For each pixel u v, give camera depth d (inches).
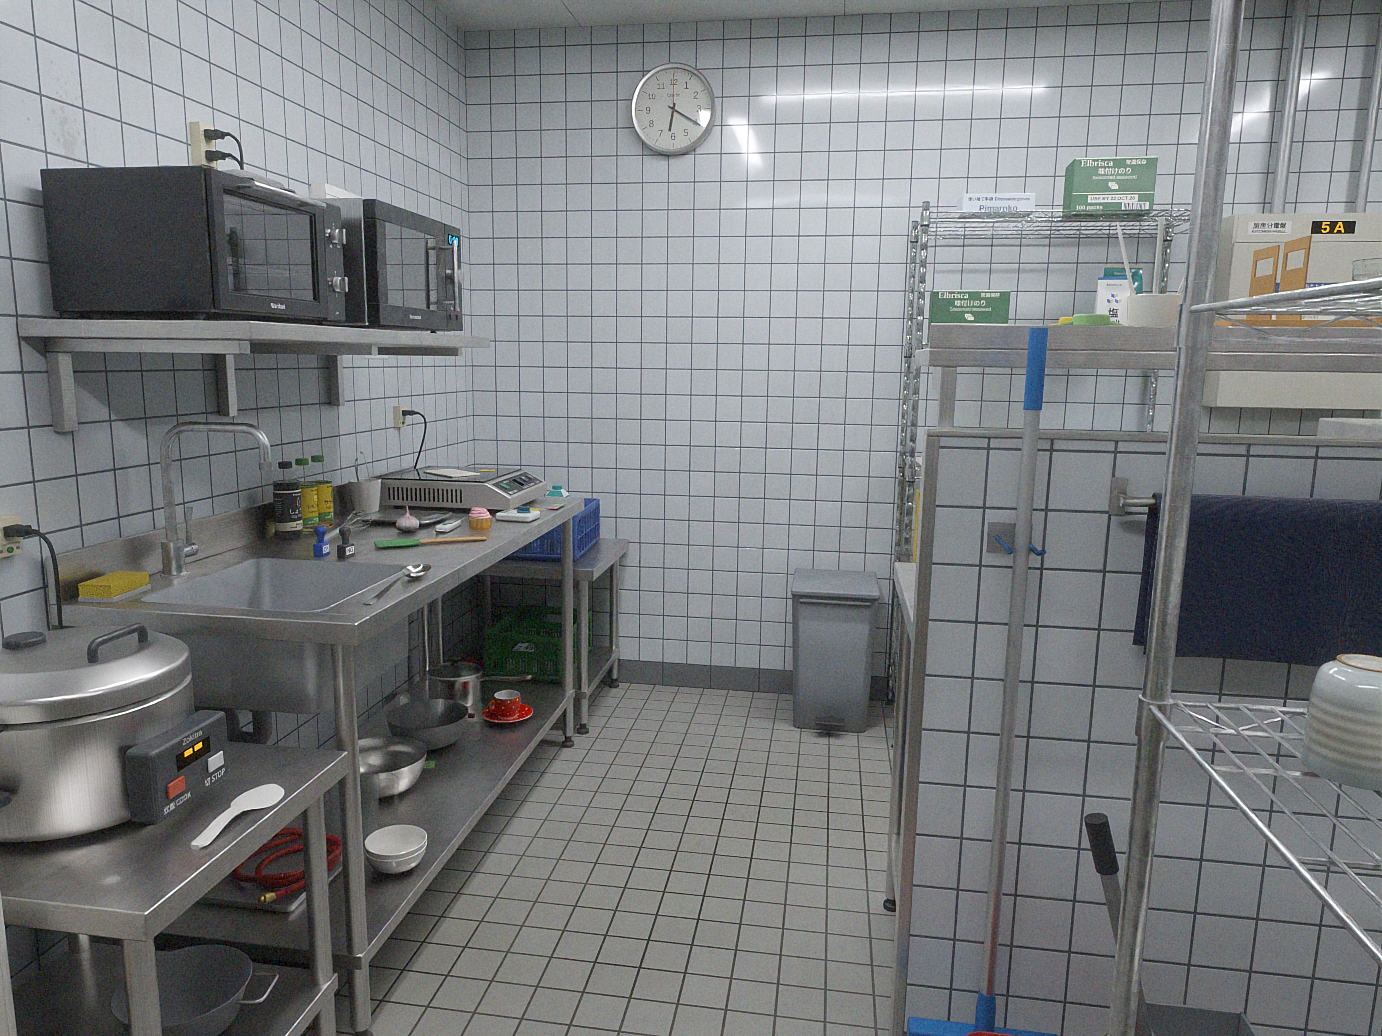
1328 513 54.68
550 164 139.40
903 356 135.77
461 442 143.51
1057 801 63.17
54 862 50.36
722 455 142.38
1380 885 60.67
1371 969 61.64
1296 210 124.63
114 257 64.77
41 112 66.05
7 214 63.69
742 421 141.05
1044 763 62.89
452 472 114.86
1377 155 122.10
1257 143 124.09
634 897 90.99
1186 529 34.05
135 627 56.06
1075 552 60.33
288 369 97.23
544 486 120.42
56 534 68.82
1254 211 125.45
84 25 69.46
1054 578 60.81
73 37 68.52
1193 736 61.03
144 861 50.59
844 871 96.14
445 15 131.58
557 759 121.93
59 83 67.46
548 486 147.63
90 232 64.75
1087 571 60.41
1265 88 122.90
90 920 46.47
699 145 135.53
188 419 82.43
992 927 60.74
